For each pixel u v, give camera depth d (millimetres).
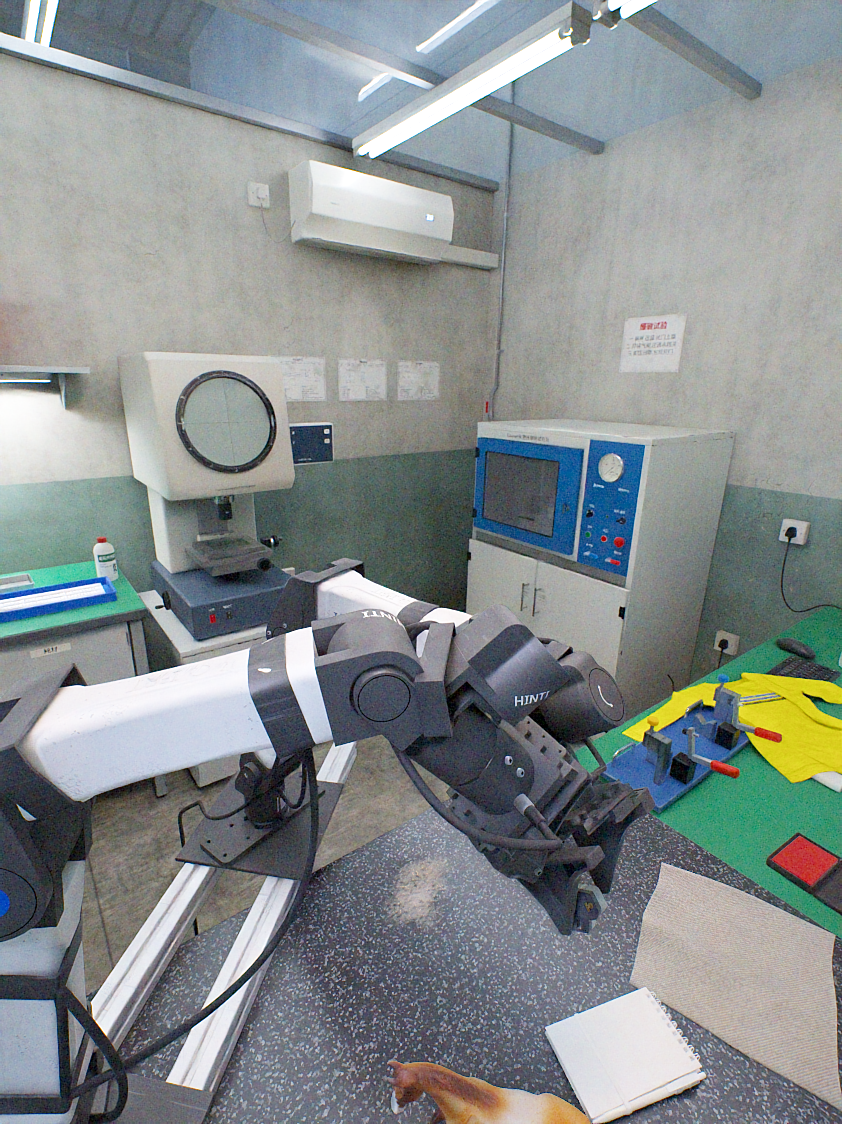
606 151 2556
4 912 318
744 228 2167
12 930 323
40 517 2234
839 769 1195
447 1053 614
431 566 3564
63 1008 361
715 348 2329
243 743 339
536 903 793
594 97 2556
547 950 727
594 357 2792
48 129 1950
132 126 2086
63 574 2204
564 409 2992
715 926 760
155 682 339
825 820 1059
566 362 2930
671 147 2329
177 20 5640
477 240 3131
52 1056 385
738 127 2124
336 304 2738
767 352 2178
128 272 2197
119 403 2295
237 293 2455
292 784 938
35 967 357
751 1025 643
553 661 361
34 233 1999
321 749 2445
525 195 2952
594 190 2636
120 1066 381
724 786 1145
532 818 391
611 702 491
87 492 2309
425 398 3195
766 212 2100
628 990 680
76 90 1967
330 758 1028
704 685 1524
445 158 3366
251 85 5156
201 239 2318
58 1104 384
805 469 2145
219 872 824
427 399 3205
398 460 3199
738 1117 564
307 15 4250
